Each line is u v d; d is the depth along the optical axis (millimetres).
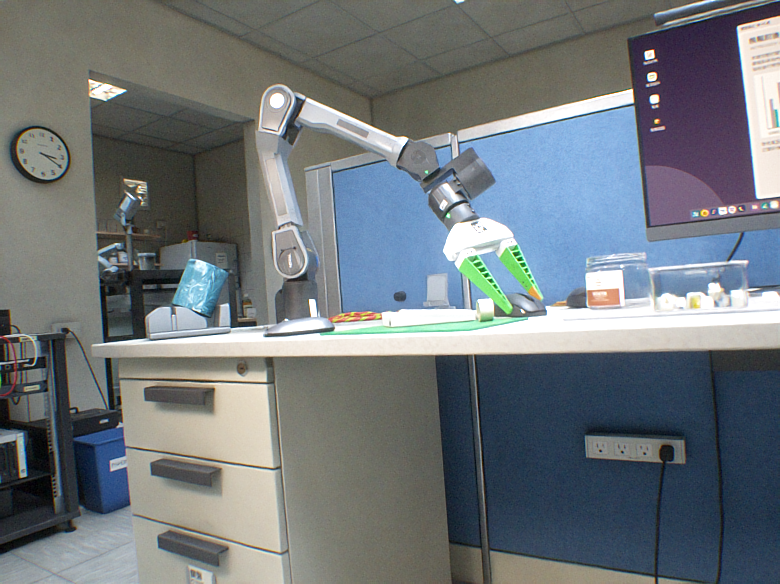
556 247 1279
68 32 2704
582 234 1247
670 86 934
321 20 3588
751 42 868
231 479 886
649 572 1186
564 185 1265
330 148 4523
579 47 4076
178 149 6169
